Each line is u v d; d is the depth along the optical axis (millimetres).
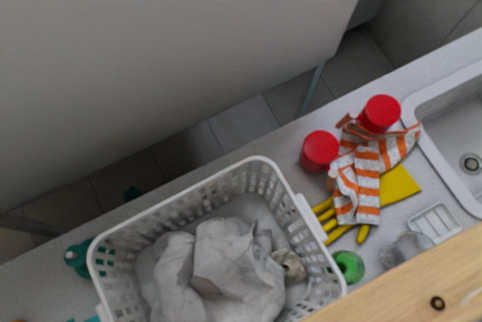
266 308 868
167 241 913
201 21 778
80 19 632
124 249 921
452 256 606
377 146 1056
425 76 1136
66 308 968
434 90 1114
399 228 1014
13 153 880
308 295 951
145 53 782
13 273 992
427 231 1008
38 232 1439
